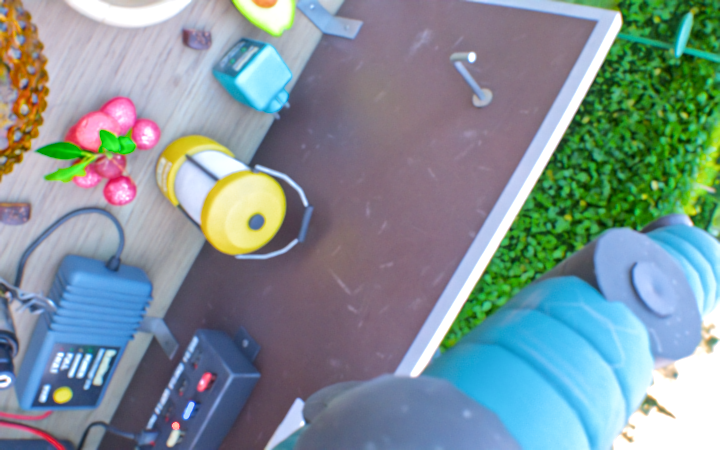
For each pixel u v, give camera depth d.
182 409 0.425
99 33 0.371
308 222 0.432
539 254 2.561
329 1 0.526
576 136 2.627
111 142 0.344
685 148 2.280
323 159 0.472
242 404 0.429
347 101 0.478
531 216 2.686
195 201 0.403
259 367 0.436
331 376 0.386
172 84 0.440
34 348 0.417
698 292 0.050
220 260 0.521
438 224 0.370
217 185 0.382
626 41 2.636
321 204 0.454
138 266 0.502
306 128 0.503
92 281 0.416
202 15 0.429
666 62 2.468
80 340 0.431
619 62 2.661
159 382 0.521
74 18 0.351
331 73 0.507
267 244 0.483
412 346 0.350
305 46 0.532
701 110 2.274
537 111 0.350
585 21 0.347
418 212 0.385
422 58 0.435
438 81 0.415
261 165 0.530
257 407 0.423
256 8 0.429
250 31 0.473
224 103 0.490
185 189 0.417
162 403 0.446
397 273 0.379
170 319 0.544
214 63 0.461
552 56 0.356
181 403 0.429
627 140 2.433
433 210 0.377
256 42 0.443
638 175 2.366
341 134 0.468
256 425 0.417
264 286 0.466
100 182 0.430
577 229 2.454
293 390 0.404
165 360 0.526
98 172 0.379
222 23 0.448
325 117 0.491
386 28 0.478
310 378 0.398
